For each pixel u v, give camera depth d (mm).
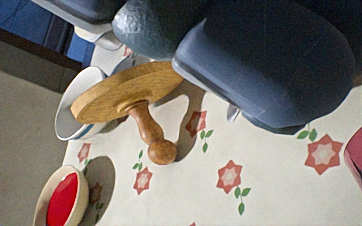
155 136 489
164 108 552
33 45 2665
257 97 51
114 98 484
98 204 578
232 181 424
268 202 384
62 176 629
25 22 4137
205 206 437
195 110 505
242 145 432
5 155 1770
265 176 397
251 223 389
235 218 404
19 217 1751
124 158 574
